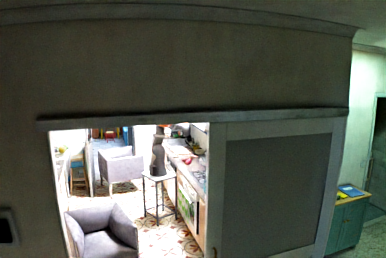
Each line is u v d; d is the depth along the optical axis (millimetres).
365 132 3794
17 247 1634
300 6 1475
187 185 3938
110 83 1624
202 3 1551
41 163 1591
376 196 4895
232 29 1770
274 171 2042
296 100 2017
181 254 3773
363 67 3549
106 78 1611
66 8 1428
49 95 1531
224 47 1780
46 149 1585
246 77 1865
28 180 1584
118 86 1641
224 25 1749
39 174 1599
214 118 1792
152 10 1587
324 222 2307
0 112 1456
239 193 1992
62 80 1537
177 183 4635
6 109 1465
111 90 1634
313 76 2021
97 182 5990
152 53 1659
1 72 1413
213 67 1786
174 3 1554
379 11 1303
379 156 4832
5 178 1535
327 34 1987
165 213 4859
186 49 1713
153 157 6418
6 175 1534
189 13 1657
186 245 3981
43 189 1624
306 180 2154
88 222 3309
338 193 3556
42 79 1500
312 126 2045
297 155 2075
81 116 1608
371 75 3624
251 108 1922
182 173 4150
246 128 1885
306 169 2131
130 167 5376
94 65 1575
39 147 1570
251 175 1990
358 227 3607
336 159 2189
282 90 1965
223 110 1843
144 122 1668
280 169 2054
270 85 1930
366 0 1126
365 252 3600
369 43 3147
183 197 3927
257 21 1797
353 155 3806
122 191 5629
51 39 1468
